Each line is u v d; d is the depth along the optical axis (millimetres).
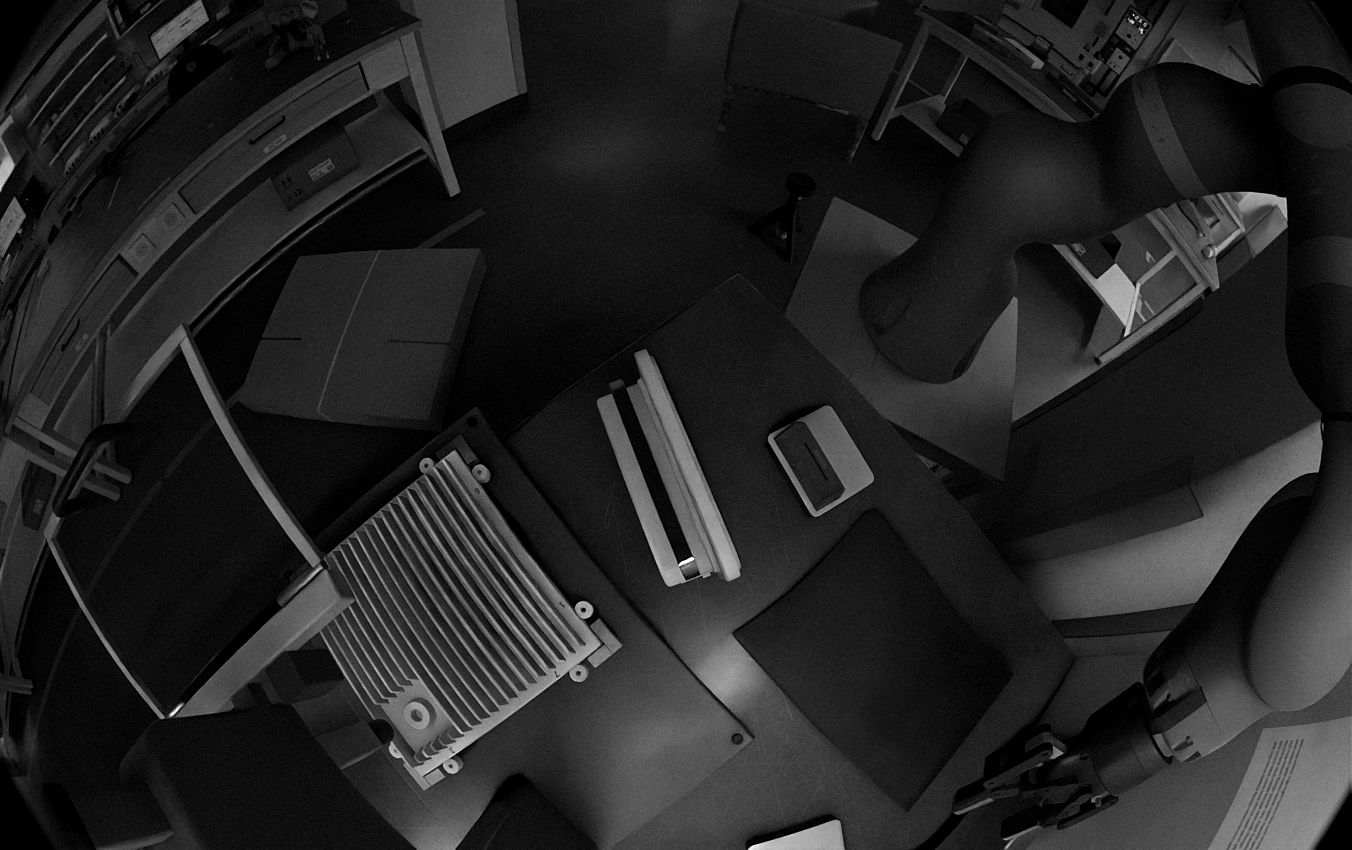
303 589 192
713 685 448
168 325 1188
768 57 1580
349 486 1274
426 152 1607
